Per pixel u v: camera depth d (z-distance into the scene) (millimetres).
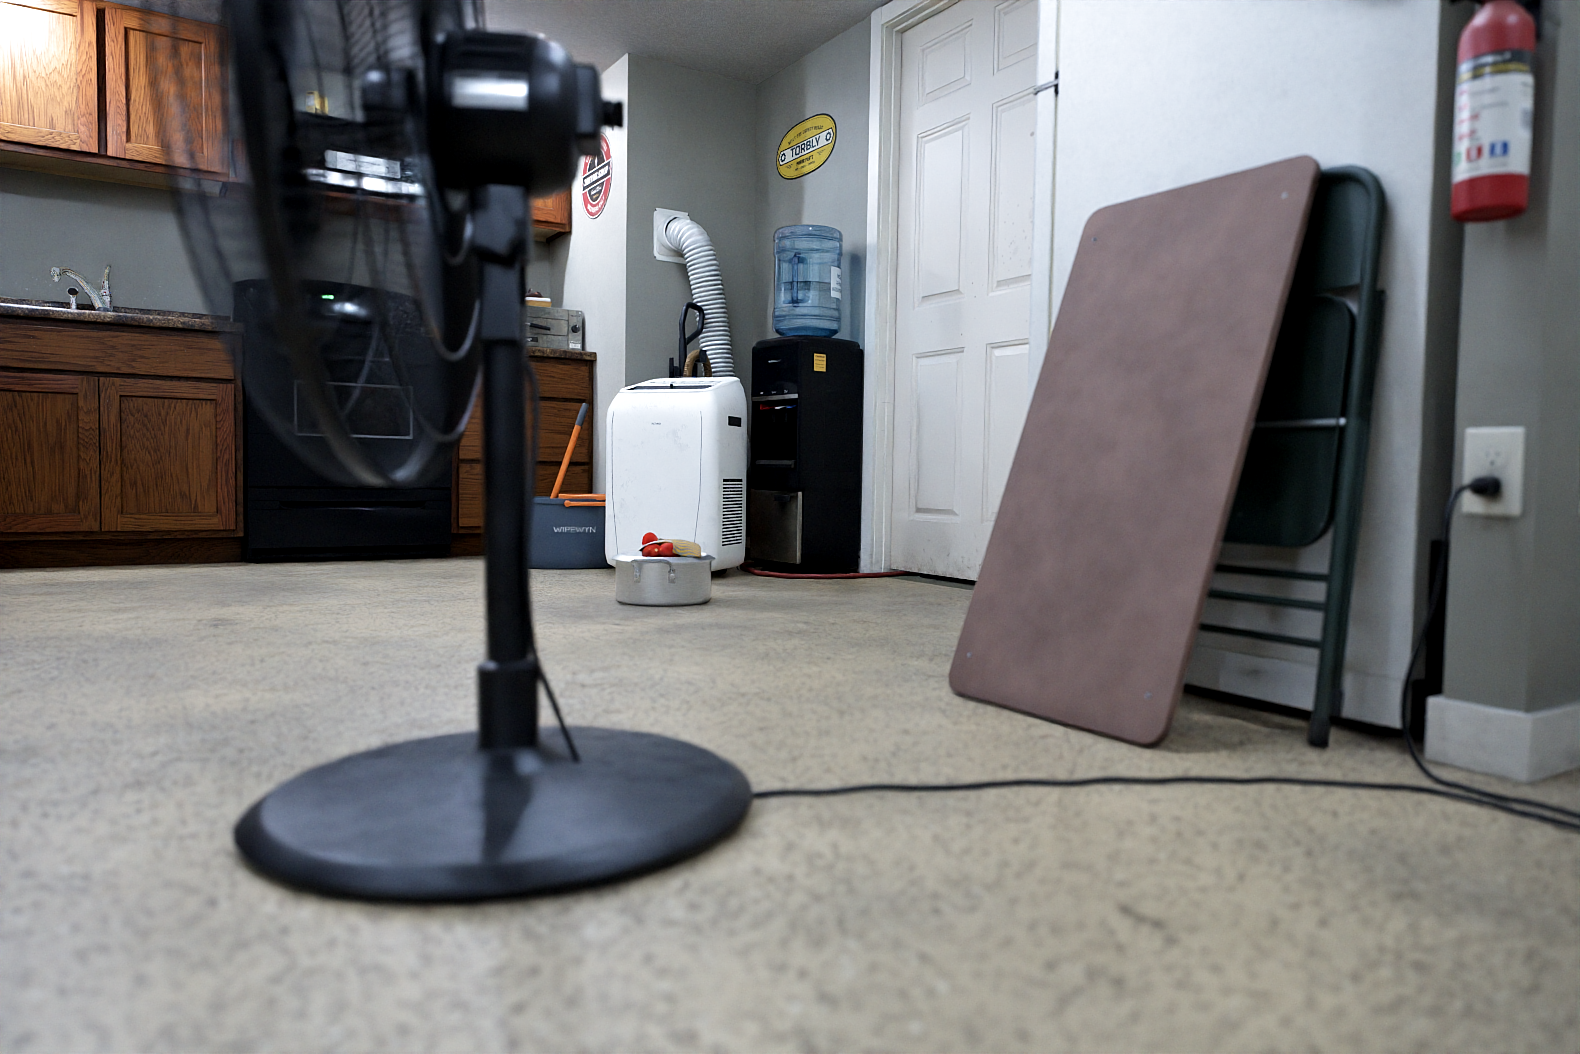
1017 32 3419
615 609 2869
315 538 4069
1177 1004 760
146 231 4290
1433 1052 702
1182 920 905
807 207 4356
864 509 4011
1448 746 1413
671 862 995
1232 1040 712
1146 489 1629
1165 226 1796
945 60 3722
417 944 835
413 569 3893
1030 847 1077
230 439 3937
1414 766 1412
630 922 882
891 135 3929
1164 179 1866
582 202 4809
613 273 4518
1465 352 1402
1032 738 1528
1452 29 1492
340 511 4113
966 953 836
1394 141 1526
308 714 1599
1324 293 1576
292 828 1007
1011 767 1373
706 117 4571
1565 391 1366
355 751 1396
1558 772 1379
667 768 1189
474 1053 681
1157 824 1156
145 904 902
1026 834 1117
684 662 2089
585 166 4776
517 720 1138
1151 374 1704
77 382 3673
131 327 3768
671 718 1614
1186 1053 695
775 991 769
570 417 4650
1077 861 1040
